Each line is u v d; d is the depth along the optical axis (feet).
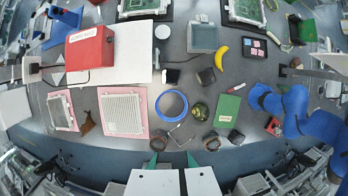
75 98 2.043
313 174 4.425
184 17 1.891
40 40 1.025
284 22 1.976
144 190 0.395
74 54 0.877
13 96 1.114
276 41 2.014
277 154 6.630
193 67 2.119
